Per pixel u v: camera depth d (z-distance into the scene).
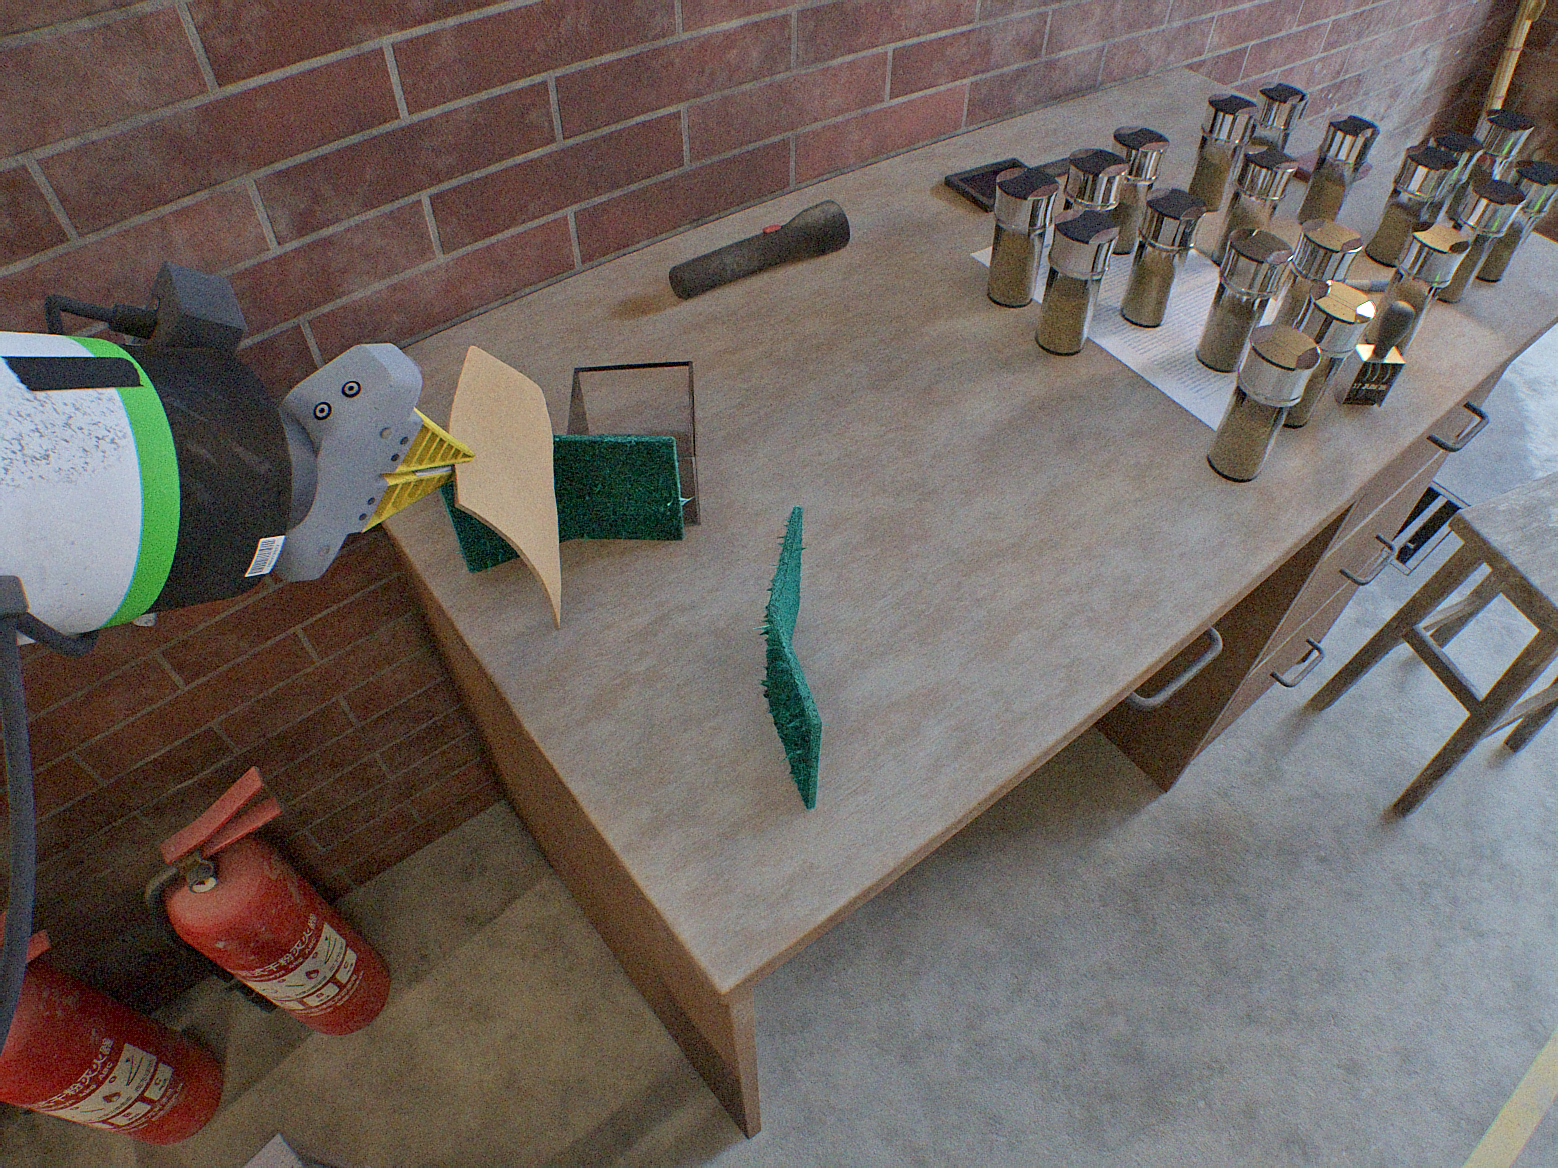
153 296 0.400
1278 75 1.407
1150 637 0.614
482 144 0.736
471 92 0.700
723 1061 0.833
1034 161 1.015
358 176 0.689
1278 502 0.691
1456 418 1.018
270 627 0.915
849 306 0.833
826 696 0.587
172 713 0.898
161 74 0.558
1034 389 0.766
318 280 0.724
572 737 0.569
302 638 0.951
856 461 0.712
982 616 0.624
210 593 0.340
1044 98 1.113
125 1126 0.976
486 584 0.640
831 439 0.726
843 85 0.919
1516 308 0.870
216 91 0.585
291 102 0.621
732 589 0.637
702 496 0.689
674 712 0.580
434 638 1.037
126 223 0.602
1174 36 1.183
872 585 0.640
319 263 0.715
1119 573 0.647
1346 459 0.722
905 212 0.937
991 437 0.729
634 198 0.863
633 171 0.843
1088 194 0.786
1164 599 0.633
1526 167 0.824
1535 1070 1.117
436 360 0.790
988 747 0.565
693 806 0.542
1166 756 1.342
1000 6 0.969
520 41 0.696
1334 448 0.730
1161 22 1.147
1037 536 0.667
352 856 1.236
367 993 1.137
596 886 0.927
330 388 0.386
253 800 1.050
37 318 0.602
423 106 0.684
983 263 0.878
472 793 1.319
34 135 0.535
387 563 0.963
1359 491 0.711
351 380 0.388
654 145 0.837
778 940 0.494
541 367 0.782
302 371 0.766
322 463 0.387
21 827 0.246
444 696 1.152
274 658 0.943
